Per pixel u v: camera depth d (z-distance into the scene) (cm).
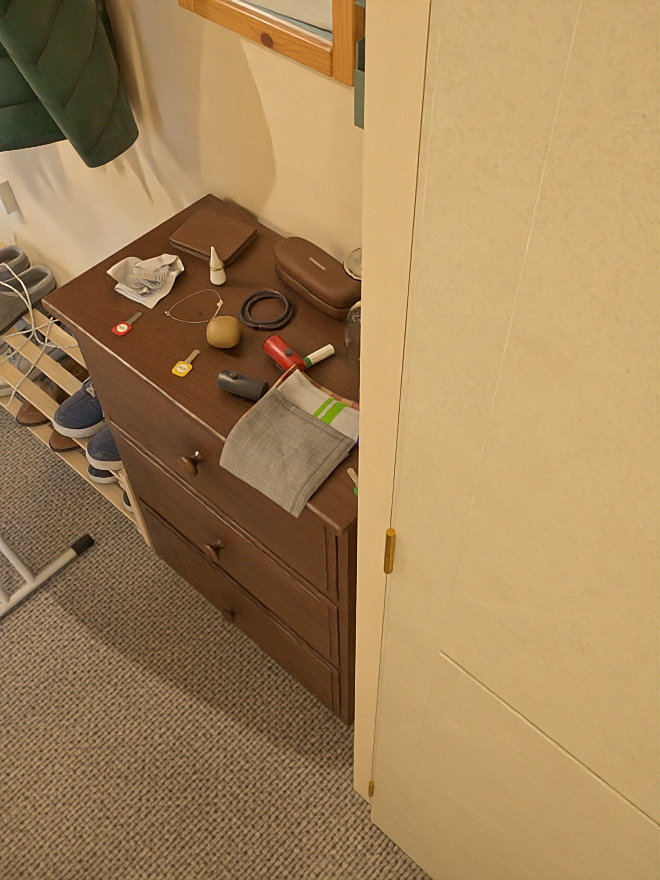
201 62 120.8
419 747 105.6
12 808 160.8
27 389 191.5
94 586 189.4
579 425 46.8
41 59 115.3
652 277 37.3
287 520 113.3
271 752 166.2
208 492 130.0
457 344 50.5
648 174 34.3
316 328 117.7
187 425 117.7
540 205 39.1
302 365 110.3
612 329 40.8
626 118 33.5
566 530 53.9
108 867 154.2
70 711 172.1
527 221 40.8
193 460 120.8
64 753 166.9
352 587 116.5
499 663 74.5
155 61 128.6
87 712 171.9
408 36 41.8
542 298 42.7
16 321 204.4
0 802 161.5
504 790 93.3
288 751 166.3
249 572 141.5
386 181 49.5
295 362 109.5
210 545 140.5
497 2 34.7
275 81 112.2
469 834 114.3
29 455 212.4
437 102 40.2
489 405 52.1
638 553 50.2
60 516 201.1
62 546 196.0
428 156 42.7
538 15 33.8
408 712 101.3
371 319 59.4
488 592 66.7
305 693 173.4
